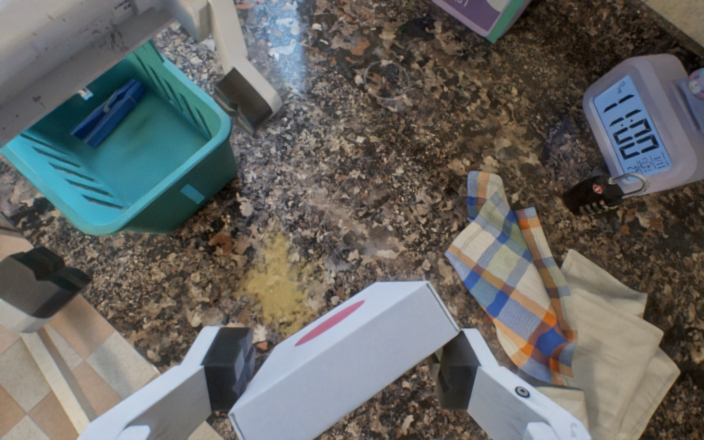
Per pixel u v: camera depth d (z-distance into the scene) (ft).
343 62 1.134
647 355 0.925
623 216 1.113
